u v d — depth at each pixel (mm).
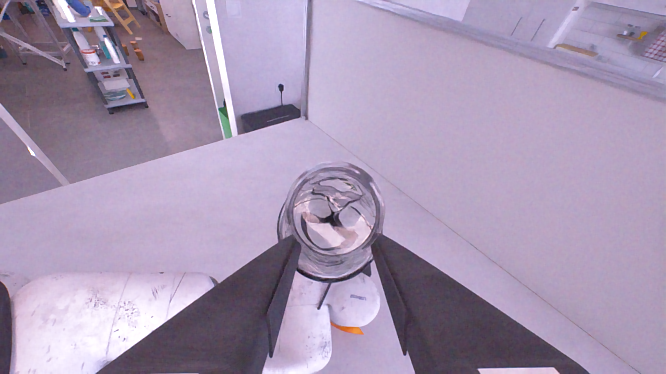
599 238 581
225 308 82
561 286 686
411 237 842
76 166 1988
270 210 848
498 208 733
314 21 995
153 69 3400
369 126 995
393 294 96
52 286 222
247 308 82
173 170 925
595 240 588
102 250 678
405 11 696
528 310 708
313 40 1043
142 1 4864
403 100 831
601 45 2553
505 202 711
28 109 2432
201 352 64
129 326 233
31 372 186
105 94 2592
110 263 656
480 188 750
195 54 3970
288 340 319
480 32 581
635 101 461
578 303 670
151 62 3551
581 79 502
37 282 224
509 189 689
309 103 1243
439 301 84
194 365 60
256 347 71
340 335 603
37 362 191
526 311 705
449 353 63
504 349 64
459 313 78
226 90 1685
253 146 1089
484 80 631
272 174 977
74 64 3216
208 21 1766
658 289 539
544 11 2366
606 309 627
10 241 664
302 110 1279
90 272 251
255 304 84
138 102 2627
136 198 814
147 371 59
